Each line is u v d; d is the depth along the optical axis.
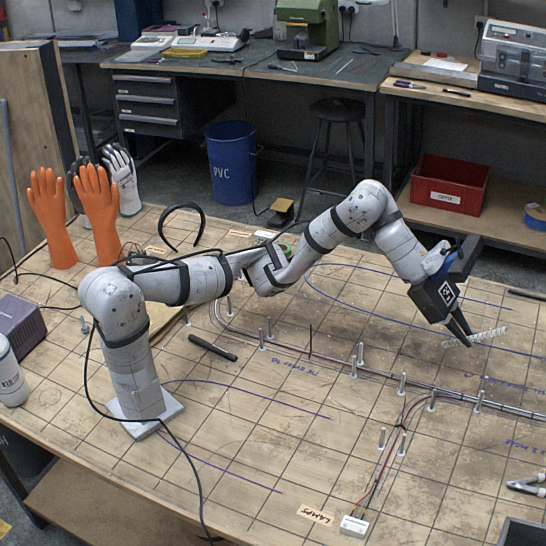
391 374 1.242
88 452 1.136
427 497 1.000
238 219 3.493
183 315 1.467
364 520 0.976
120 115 3.515
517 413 1.123
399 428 1.129
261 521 0.993
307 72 2.855
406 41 3.166
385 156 2.882
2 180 2.009
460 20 2.939
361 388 1.235
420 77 2.675
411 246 1.115
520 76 2.392
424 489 1.015
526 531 0.870
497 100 2.478
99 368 1.332
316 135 3.127
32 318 1.365
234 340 1.383
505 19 2.807
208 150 3.478
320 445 1.123
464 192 2.938
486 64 2.547
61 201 1.560
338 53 3.113
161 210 1.886
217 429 1.173
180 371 1.312
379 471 1.052
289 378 1.275
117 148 1.765
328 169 3.916
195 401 1.238
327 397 1.223
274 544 0.952
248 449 1.128
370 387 1.235
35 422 1.203
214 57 3.184
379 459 1.082
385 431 1.136
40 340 1.420
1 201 2.085
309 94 3.664
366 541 0.940
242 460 1.107
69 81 4.550
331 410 1.193
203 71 3.058
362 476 1.055
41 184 1.533
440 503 0.985
